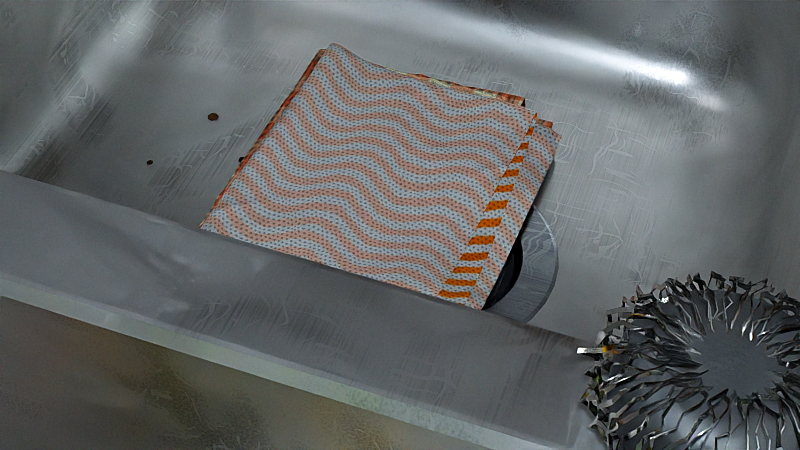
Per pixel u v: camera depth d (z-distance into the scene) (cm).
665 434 34.3
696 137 73.7
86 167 70.3
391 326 40.3
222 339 39.7
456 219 67.6
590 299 65.6
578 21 76.0
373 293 41.2
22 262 41.4
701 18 73.5
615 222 69.2
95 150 71.1
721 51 74.1
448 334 40.2
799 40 69.4
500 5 77.0
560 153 72.5
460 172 69.0
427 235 66.8
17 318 41.6
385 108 72.1
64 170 70.0
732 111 74.1
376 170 68.8
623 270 67.0
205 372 40.1
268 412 40.4
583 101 75.4
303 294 41.0
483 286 65.4
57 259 41.6
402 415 38.5
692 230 69.0
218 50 77.1
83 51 74.1
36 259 41.6
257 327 40.1
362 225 66.4
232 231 65.5
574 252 67.7
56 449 45.5
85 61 74.2
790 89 70.5
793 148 65.5
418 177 68.8
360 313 40.6
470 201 68.1
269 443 41.3
